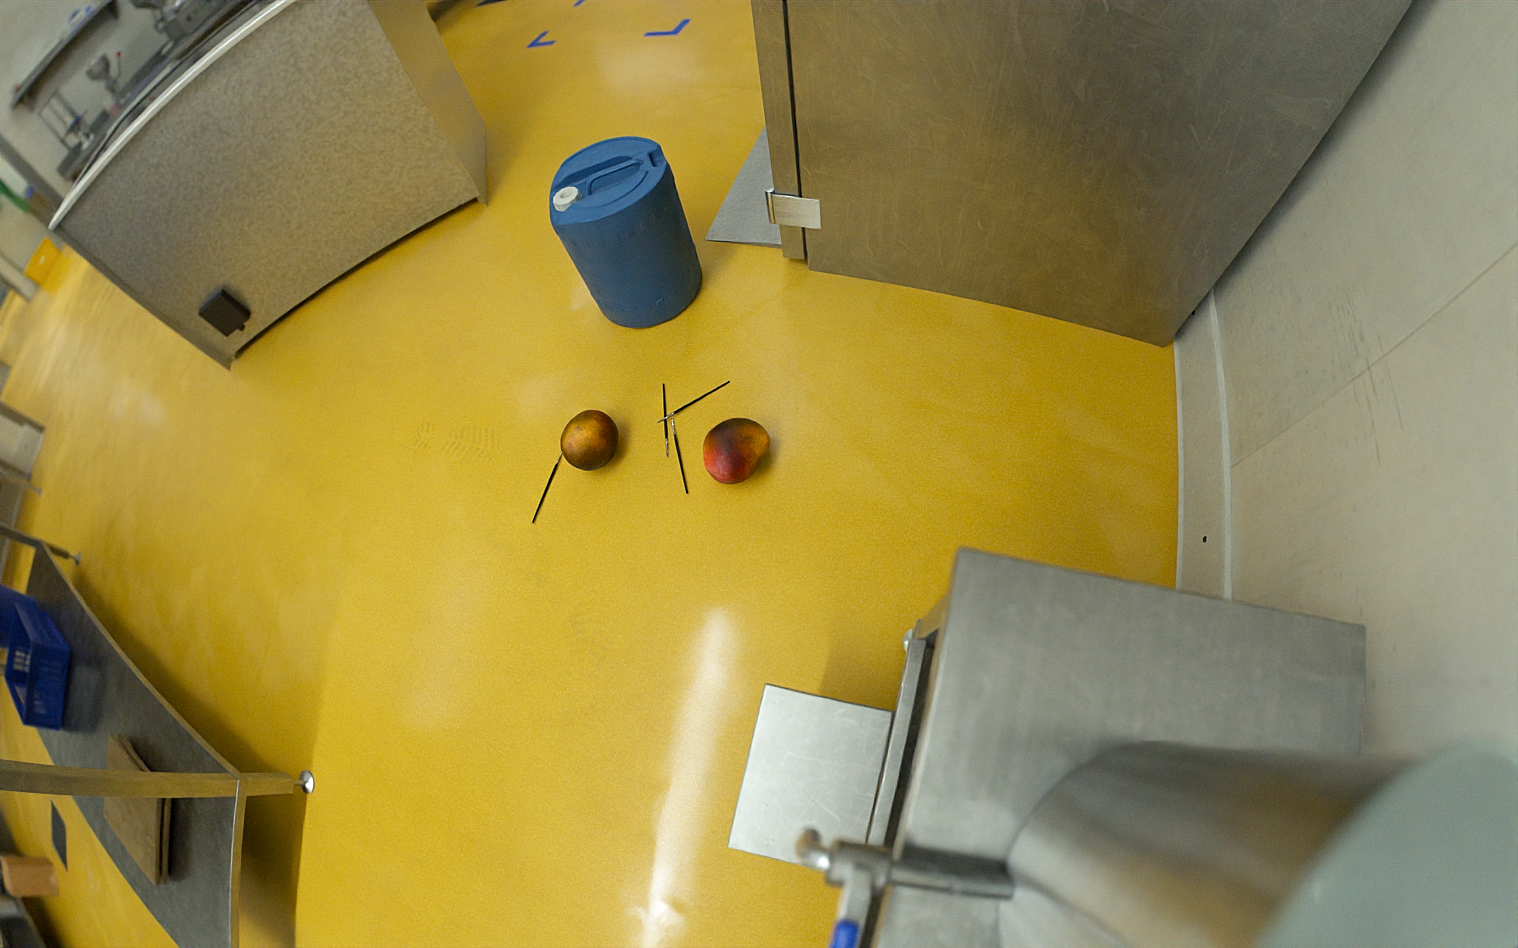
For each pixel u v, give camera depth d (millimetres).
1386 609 553
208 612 1034
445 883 878
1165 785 327
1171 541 1154
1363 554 618
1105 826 335
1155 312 1215
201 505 1143
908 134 940
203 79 598
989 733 485
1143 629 516
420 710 1003
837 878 394
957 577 533
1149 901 235
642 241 1064
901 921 428
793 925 898
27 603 684
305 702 983
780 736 800
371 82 948
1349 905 293
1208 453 1101
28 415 1318
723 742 1014
